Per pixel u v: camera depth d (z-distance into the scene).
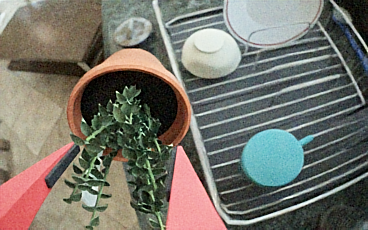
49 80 1.664
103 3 0.580
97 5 1.221
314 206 0.348
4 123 1.644
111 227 1.261
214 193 0.272
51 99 1.603
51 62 1.508
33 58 1.192
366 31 0.404
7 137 1.593
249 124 0.408
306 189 0.356
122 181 1.338
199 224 0.055
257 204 0.365
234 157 0.395
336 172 0.354
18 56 1.236
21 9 1.452
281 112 0.404
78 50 1.127
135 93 0.122
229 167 0.392
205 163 0.284
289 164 0.266
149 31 0.469
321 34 0.434
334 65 0.412
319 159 0.368
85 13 1.218
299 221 0.345
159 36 0.498
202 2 0.512
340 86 0.398
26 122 1.591
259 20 0.374
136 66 0.127
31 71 1.529
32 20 1.336
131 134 0.095
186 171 0.081
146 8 0.533
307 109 0.397
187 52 0.403
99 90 0.145
